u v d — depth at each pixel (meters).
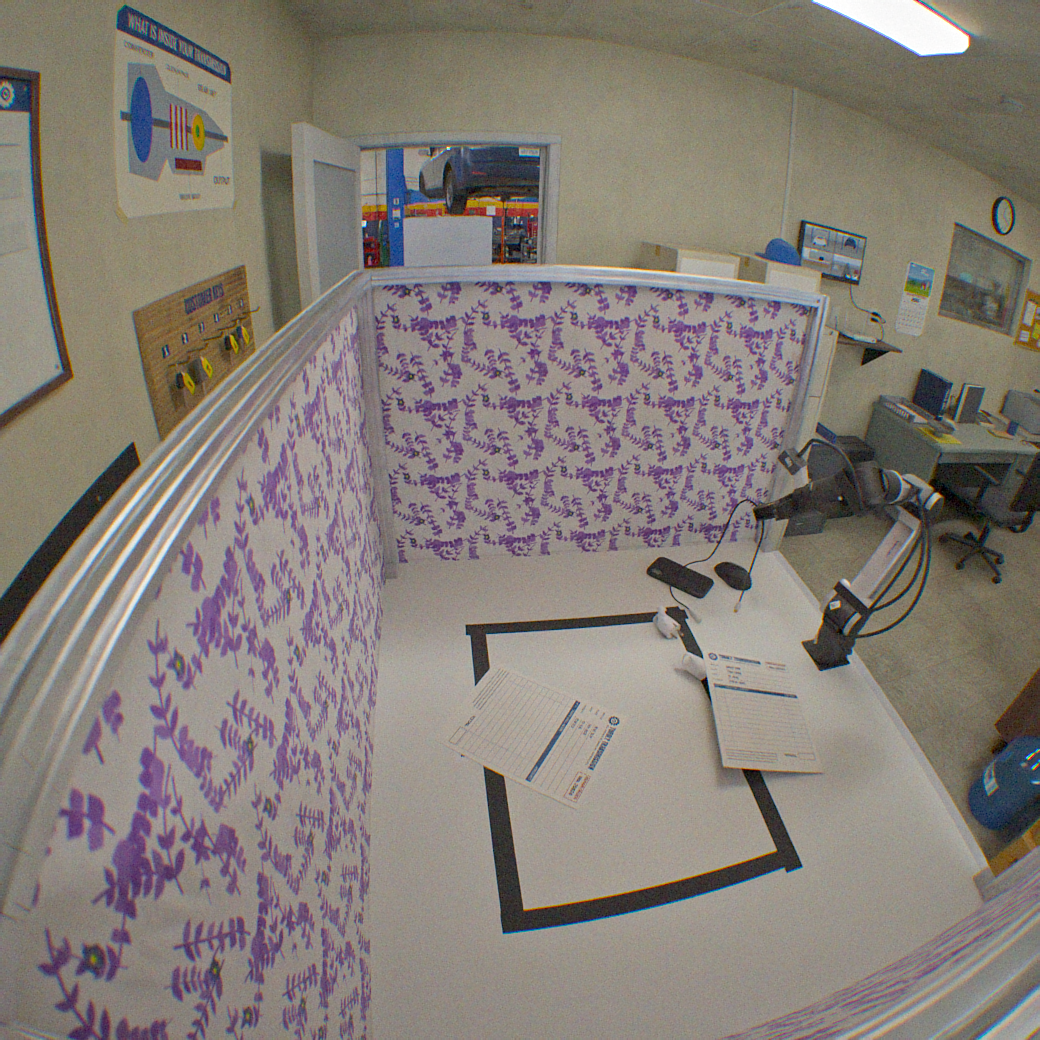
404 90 1.817
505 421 1.121
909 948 0.486
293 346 0.431
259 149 1.248
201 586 0.301
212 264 1.049
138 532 0.190
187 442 0.269
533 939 0.585
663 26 1.489
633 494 1.267
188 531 0.237
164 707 0.235
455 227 5.726
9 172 0.334
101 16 0.376
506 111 1.944
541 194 2.257
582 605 1.181
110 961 0.124
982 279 8.481
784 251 2.095
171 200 0.792
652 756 0.852
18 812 0.095
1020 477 2.861
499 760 0.844
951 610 2.424
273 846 0.345
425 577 1.247
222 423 0.285
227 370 1.162
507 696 0.962
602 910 0.622
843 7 0.850
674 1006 0.489
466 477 1.182
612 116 2.006
